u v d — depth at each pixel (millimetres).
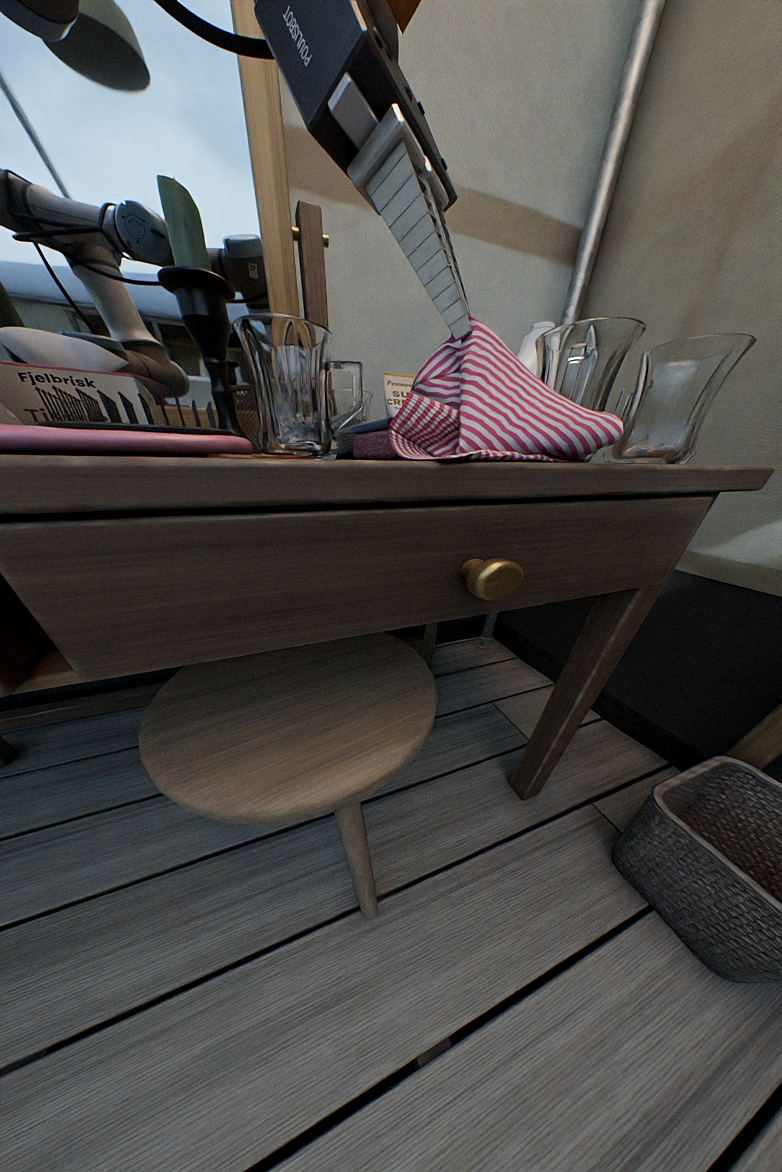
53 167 308
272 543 154
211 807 241
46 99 287
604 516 225
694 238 464
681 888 399
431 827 547
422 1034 349
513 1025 356
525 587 237
